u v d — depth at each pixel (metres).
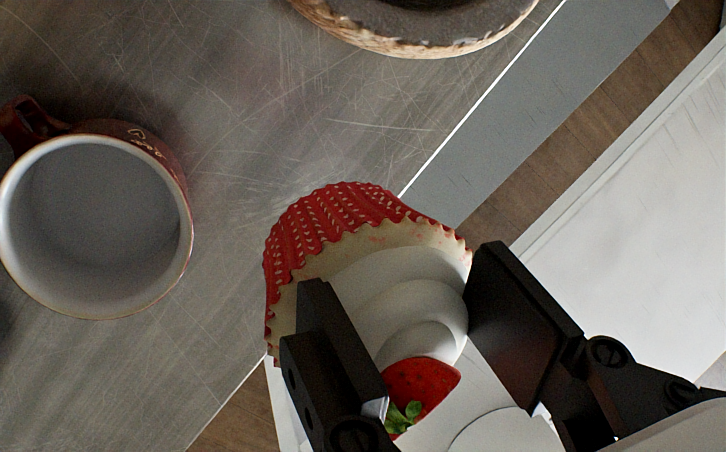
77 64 0.366
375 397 0.117
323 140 0.429
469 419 0.703
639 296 0.697
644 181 0.632
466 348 0.658
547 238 0.632
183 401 0.484
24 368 0.437
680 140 0.624
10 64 0.354
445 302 0.163
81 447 0.478
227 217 0.433
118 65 0.373
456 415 0.694
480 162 1.313
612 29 1.266
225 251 0.443
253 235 0.443
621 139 0.647
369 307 0.156
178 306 0.450
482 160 1.312
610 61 1.296
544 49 1.246
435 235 0.167
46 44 0.356
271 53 0.396
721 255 0.710
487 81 0.442
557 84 1.285
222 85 0.396
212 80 0.393
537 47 1.240
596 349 0.140
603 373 0.131
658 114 0.626
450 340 0.163
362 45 0.326
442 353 0.160
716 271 0.719
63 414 0.461
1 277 0.406
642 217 0.651
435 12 0.312
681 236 0.678
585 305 0.679
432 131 0.447
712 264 0.712
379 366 0.158
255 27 0.386
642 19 1.274
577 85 1.299
